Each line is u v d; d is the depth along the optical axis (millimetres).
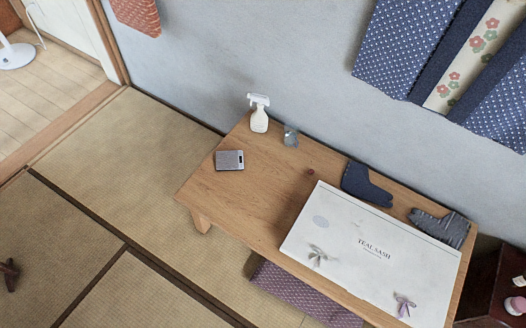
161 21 1630
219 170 1473
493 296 1289
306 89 1435
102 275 1607
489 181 1255
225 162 1490
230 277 1638
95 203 1811
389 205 1425
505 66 877
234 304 1570
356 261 1247
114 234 1747
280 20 1240
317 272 1262
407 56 1019
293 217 1383
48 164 1928
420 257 1269
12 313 1492
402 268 1242
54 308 1514
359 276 1217
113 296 1558
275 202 1416
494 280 1331
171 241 1720
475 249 1600
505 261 1370
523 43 813
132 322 1502
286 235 1339
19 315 1489
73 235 1706
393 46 1024
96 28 1903
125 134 2076
